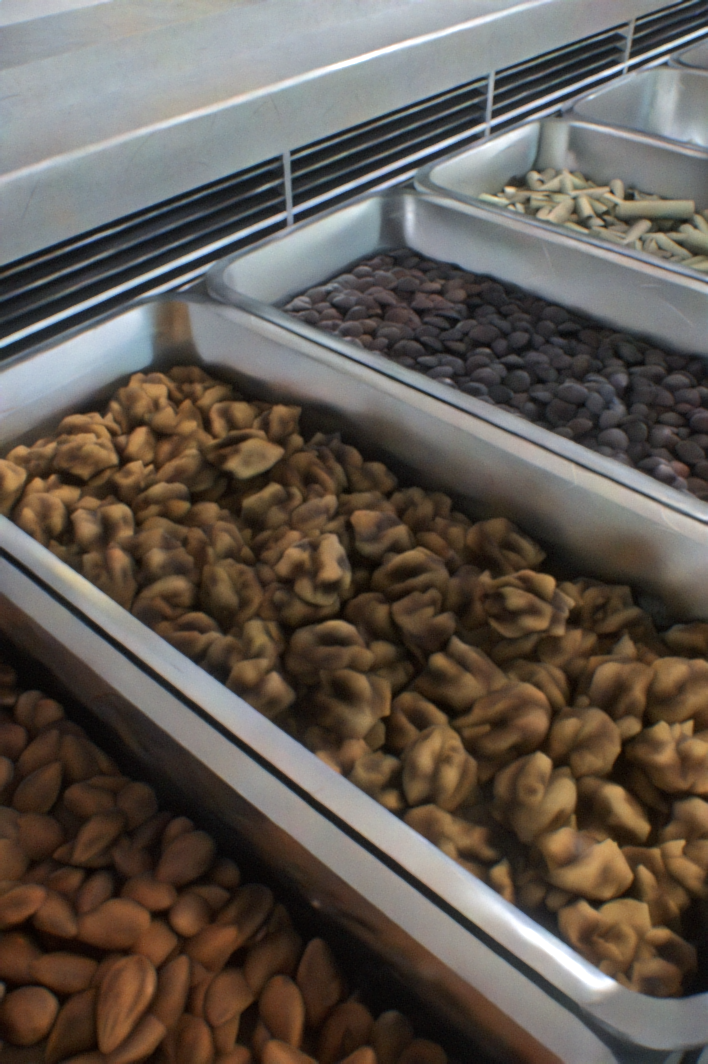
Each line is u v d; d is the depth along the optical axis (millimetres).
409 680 307
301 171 492
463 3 573
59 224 390
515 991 201
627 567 335
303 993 227
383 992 241
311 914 248
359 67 485
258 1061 216
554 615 301
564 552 353
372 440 397
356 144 519
